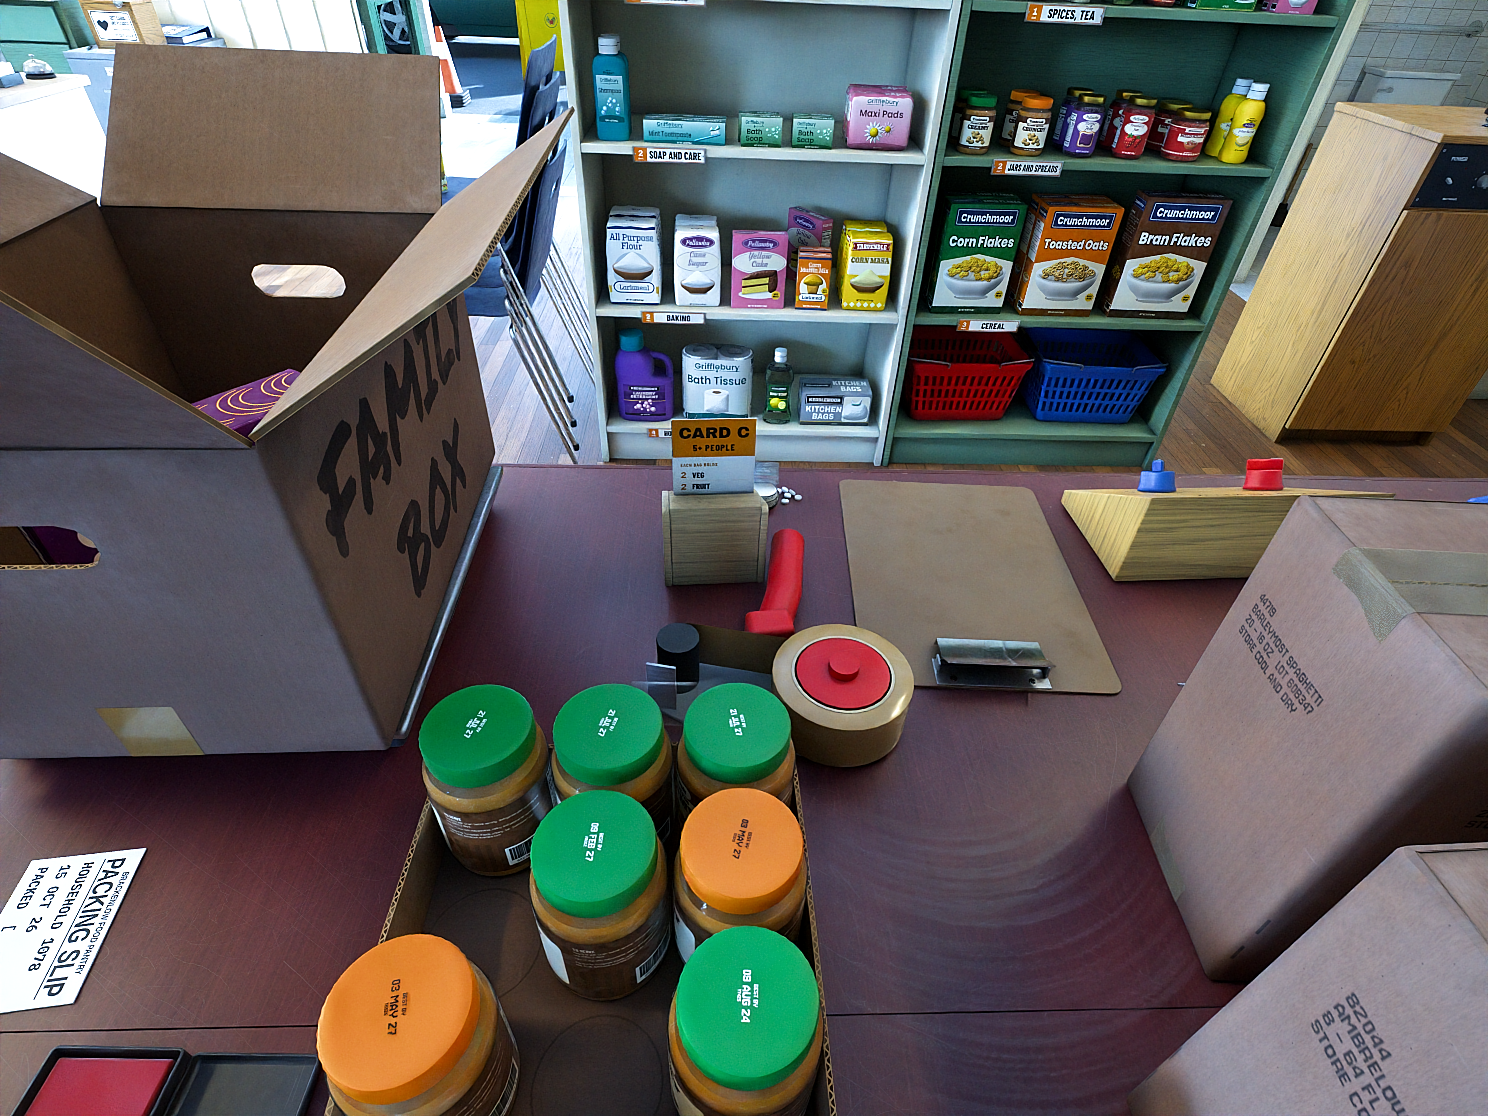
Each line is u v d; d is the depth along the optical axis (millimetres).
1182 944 510
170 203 674
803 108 2076
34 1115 404
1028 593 769
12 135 2482
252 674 493
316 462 446
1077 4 1645
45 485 396
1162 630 740
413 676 598
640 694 498
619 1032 454
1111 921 520
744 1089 346
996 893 532
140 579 438
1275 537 445
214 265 709
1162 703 670
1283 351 2544
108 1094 412
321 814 557
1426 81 4080
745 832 426
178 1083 422
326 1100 425
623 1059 444
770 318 2065
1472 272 2209
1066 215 1952
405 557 584
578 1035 452
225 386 784
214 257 705
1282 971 319
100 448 386
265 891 513
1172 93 2082
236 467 397
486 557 783
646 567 781
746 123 1791
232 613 459
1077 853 557
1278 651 436
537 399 2611
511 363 2807
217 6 3860
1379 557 387
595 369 2140
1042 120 1811
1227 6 1679
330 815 557
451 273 378
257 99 688
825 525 847
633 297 2046
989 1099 438
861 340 2506
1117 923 519
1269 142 1883
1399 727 356
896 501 882
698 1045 345
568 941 412
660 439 2313
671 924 489
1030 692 673
